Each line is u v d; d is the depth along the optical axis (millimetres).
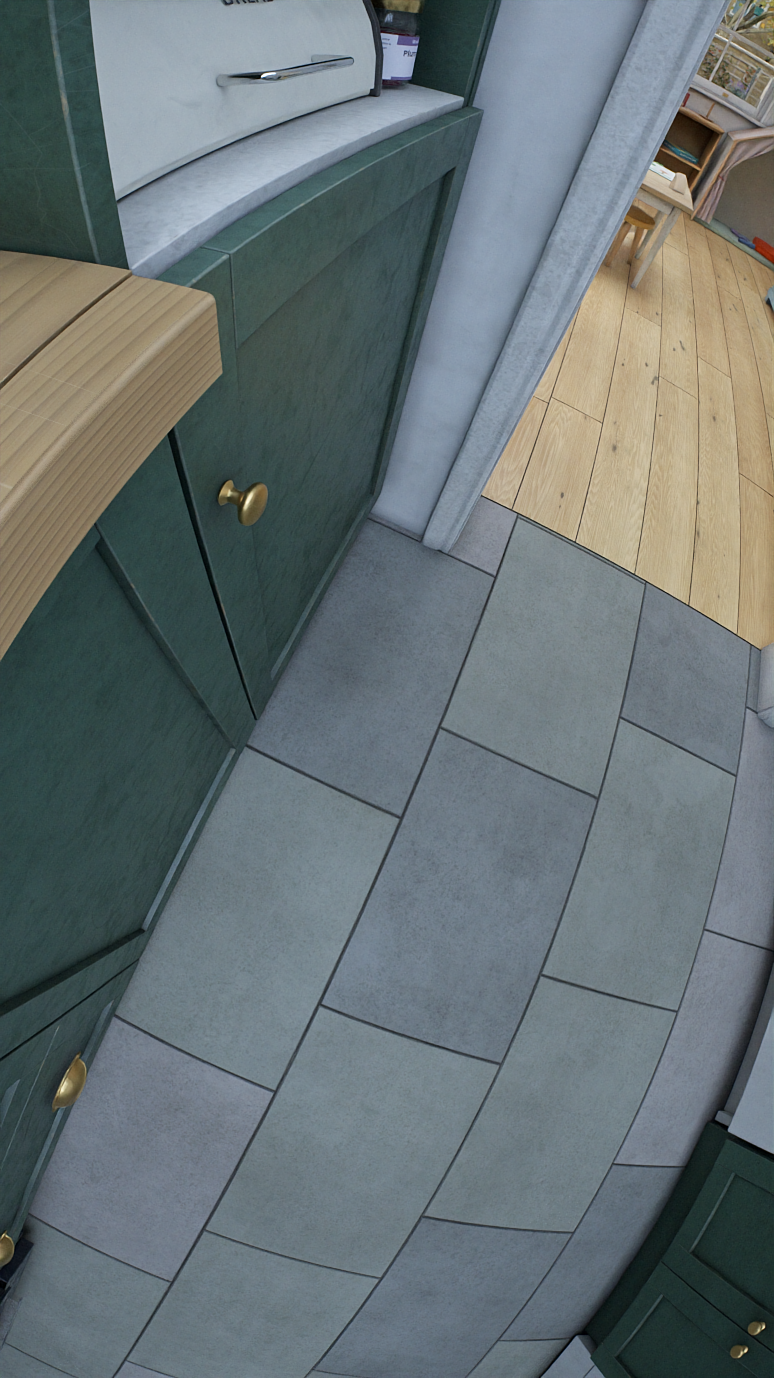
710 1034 870
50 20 64
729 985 917
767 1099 656
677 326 1846
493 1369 469
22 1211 446
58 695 260
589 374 1561
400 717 1050
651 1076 827
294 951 864
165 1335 457
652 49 251
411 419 907
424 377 809
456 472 951
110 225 149
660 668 1182
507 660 1129
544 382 1500
